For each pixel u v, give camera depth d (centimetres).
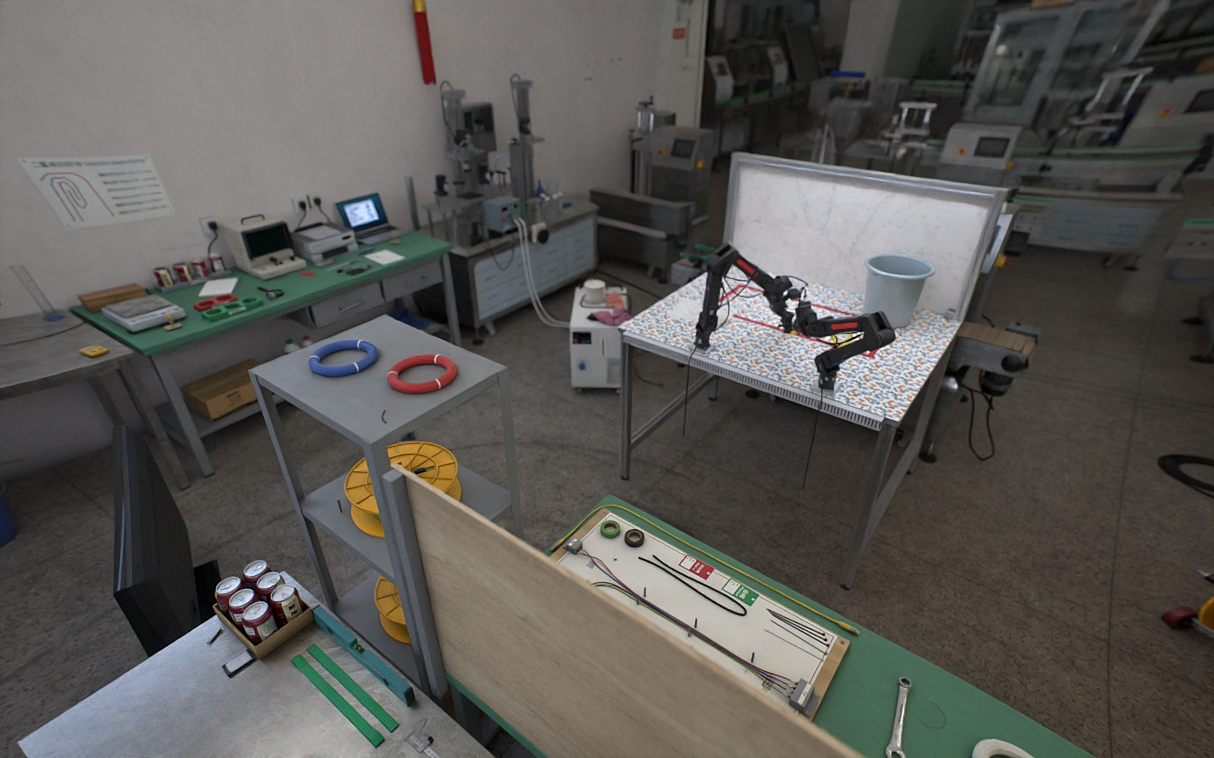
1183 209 714.1
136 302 323.0
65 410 347.4
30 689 250.6
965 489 333.9
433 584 140.2
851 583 276.3
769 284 265.1
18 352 293.1
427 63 434.6
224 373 373.0
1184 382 424.0
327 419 143.3
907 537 304.7
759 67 984.3
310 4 375.6
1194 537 311.5
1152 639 265.0
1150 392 413.8
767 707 86.3
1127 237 573.6
